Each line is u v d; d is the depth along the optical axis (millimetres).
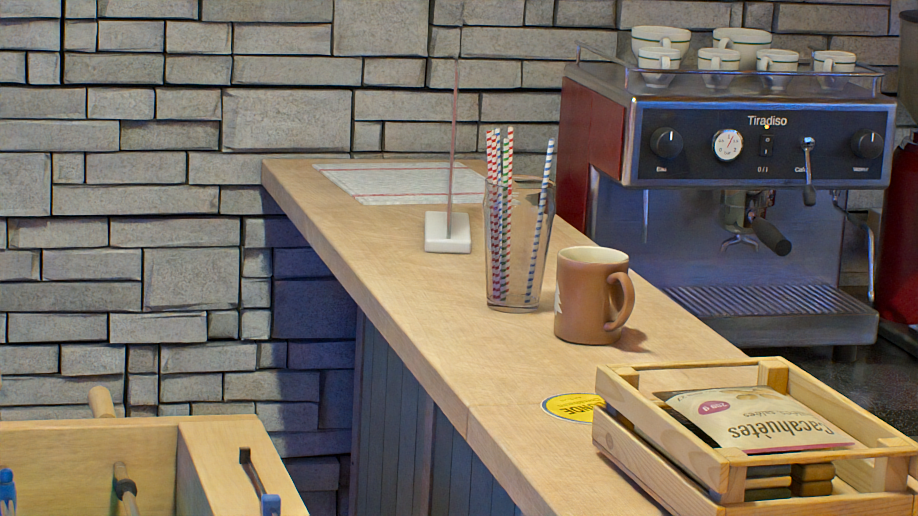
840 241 3082
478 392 2021
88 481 2603
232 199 3146
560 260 2204
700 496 1634
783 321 2909
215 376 3215
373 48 3141
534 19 3210
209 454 2498
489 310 2329
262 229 3163
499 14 3189
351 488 3281
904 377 2931
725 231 3026
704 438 1736
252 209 3156
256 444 2545
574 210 3021
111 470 2608
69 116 3044
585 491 1758
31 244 3085
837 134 2890
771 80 2908
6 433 2559
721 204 2920
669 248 3009
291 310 3212
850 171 2910
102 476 2607
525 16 3203
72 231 3104
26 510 2591
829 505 1638
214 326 3187
